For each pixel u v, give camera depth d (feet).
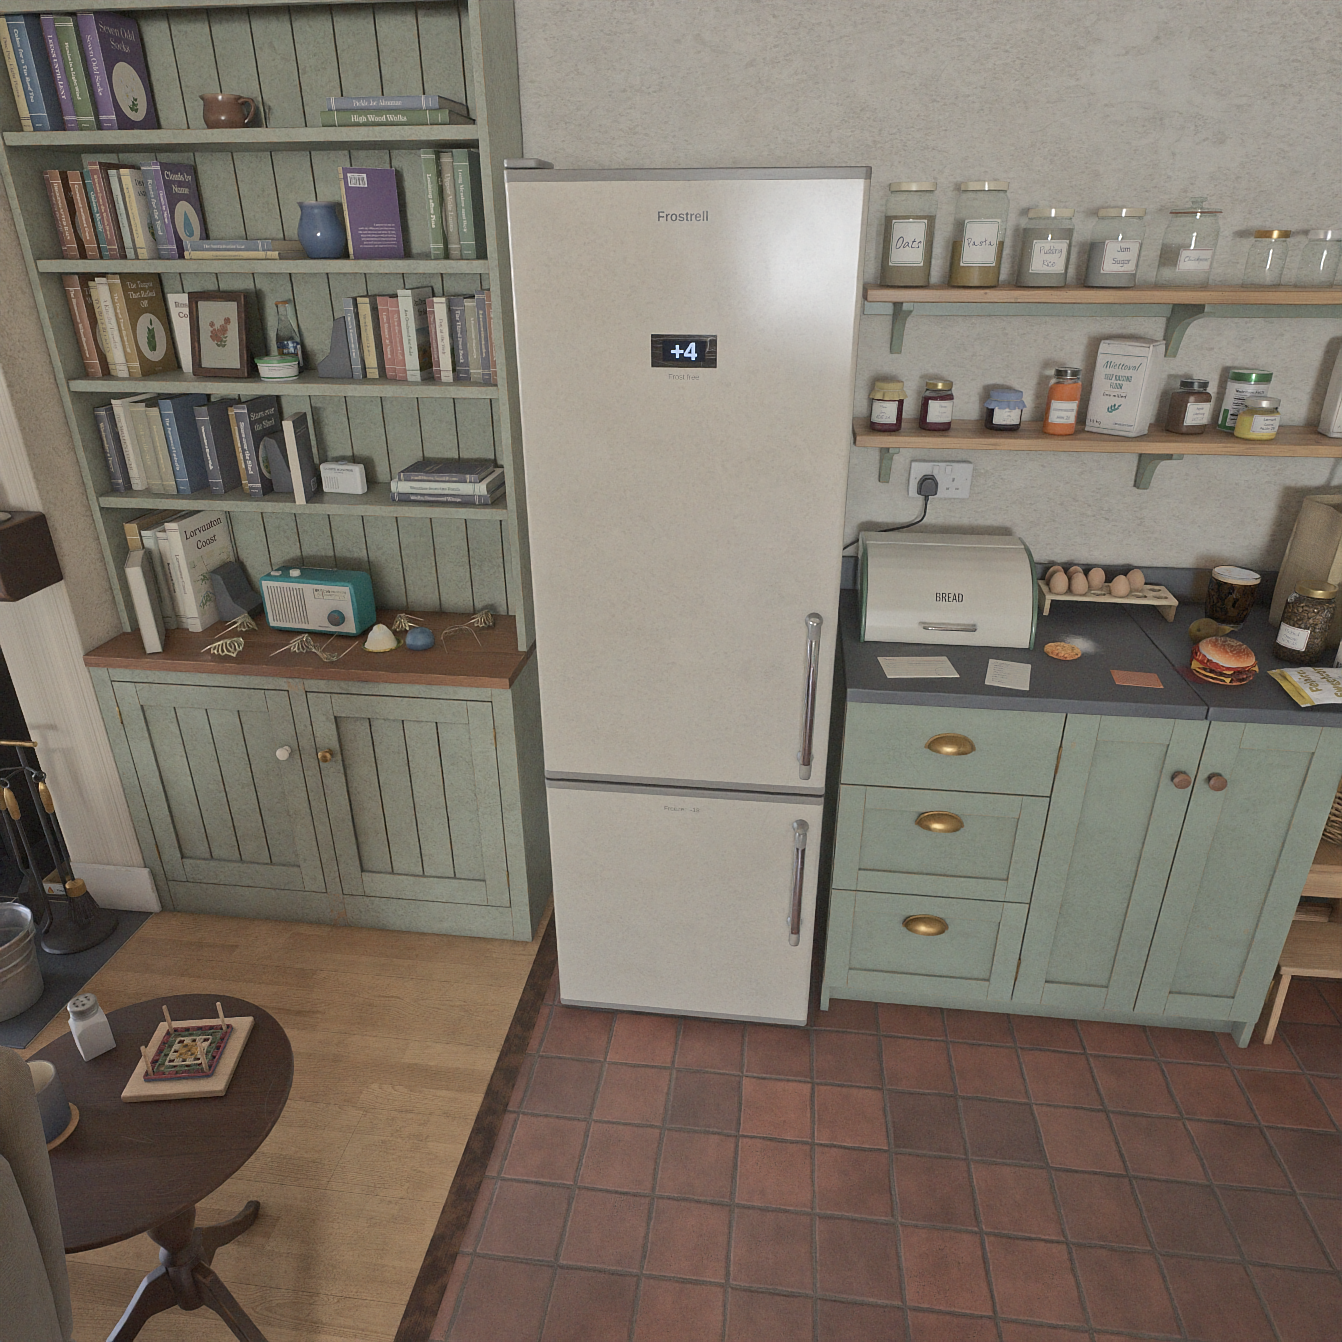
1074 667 6.601
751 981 7.248
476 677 7.334
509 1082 7.033
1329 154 6.440
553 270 5.279
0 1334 2.740
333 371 7.342
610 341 5.401
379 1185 6.284
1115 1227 6.008
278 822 8.259
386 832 8.171
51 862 9.499
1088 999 7.220
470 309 6.978
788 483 5.616
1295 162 6.483
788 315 5.227
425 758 7.788
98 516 7.747
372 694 7.569
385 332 7.176
